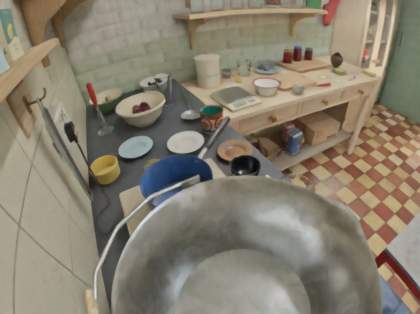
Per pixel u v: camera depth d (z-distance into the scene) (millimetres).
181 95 1203
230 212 383
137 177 752
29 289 210
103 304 420
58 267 310
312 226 333
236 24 1352
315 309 319
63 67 856
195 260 405
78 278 369
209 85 1327
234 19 1323
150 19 1115
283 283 374
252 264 407
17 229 238
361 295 228
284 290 365
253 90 1278
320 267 328
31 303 200
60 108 534
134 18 1074
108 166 791
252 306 351
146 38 1178
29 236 265
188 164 546
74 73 1106
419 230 546
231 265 410
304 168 1953
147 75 1327
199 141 836
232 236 413
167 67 1353
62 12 794
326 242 320
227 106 1112
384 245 1326
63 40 883
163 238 335
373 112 2634
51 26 787
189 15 967
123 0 980
